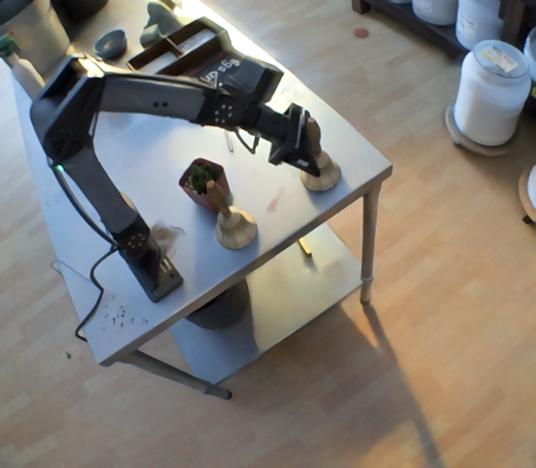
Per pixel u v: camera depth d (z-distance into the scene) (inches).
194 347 53.84
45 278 77.71
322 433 55.19
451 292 60.57
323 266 55.48
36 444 61.61
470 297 59.46
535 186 57.15
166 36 43.48
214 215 33.22
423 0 73.71
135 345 30.35
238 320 54.41
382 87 82.42
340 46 90.84
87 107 18.53
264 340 52.46
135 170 37.31
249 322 53.99
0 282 79.98
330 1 100.54
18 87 50.41
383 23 92.43
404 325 60.01
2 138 104.12
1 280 80.16
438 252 64.03
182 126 38.62
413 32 89.11
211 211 33.46
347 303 63.59
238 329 53.84
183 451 57.56
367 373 57.95
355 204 71.20
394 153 74.34
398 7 81.83
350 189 31.80
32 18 43.32
